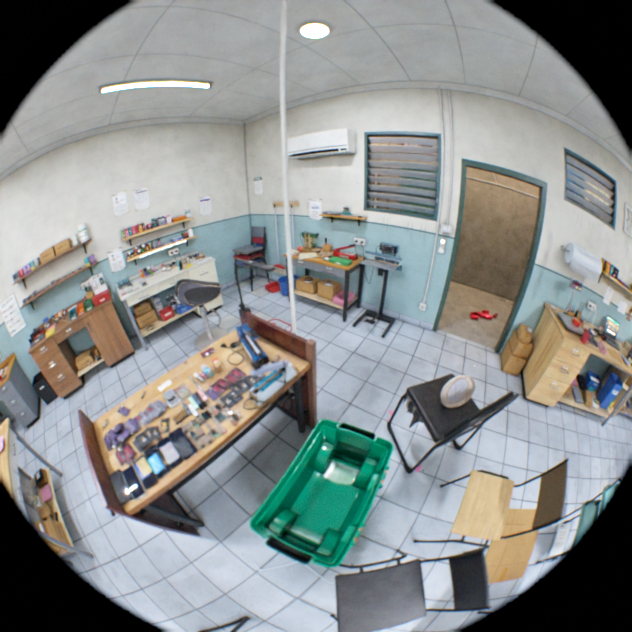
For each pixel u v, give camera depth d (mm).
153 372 1987
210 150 2606
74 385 1437
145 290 2132
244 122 2771
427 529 741
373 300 2959
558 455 713
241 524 861
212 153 2656
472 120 1213
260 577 528
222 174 2960
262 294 3552
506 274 3120
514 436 1126
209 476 1140
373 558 640
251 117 2616
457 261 3717
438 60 756
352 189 2433
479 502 565
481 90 915
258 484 1136
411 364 2100
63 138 706
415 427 1474
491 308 2988
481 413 737
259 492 1084
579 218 847
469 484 680
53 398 1221
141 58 437
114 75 435
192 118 2075
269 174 3049
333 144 2078
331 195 2637
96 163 1344
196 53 693
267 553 696
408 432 1445
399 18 374
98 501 605
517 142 1020
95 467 404
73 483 586
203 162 2612
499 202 2683
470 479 703
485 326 2567
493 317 2727
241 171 3214
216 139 2589
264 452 1363
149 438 689
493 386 1668
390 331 2609
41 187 779
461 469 1063
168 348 2358
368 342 2449
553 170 871
